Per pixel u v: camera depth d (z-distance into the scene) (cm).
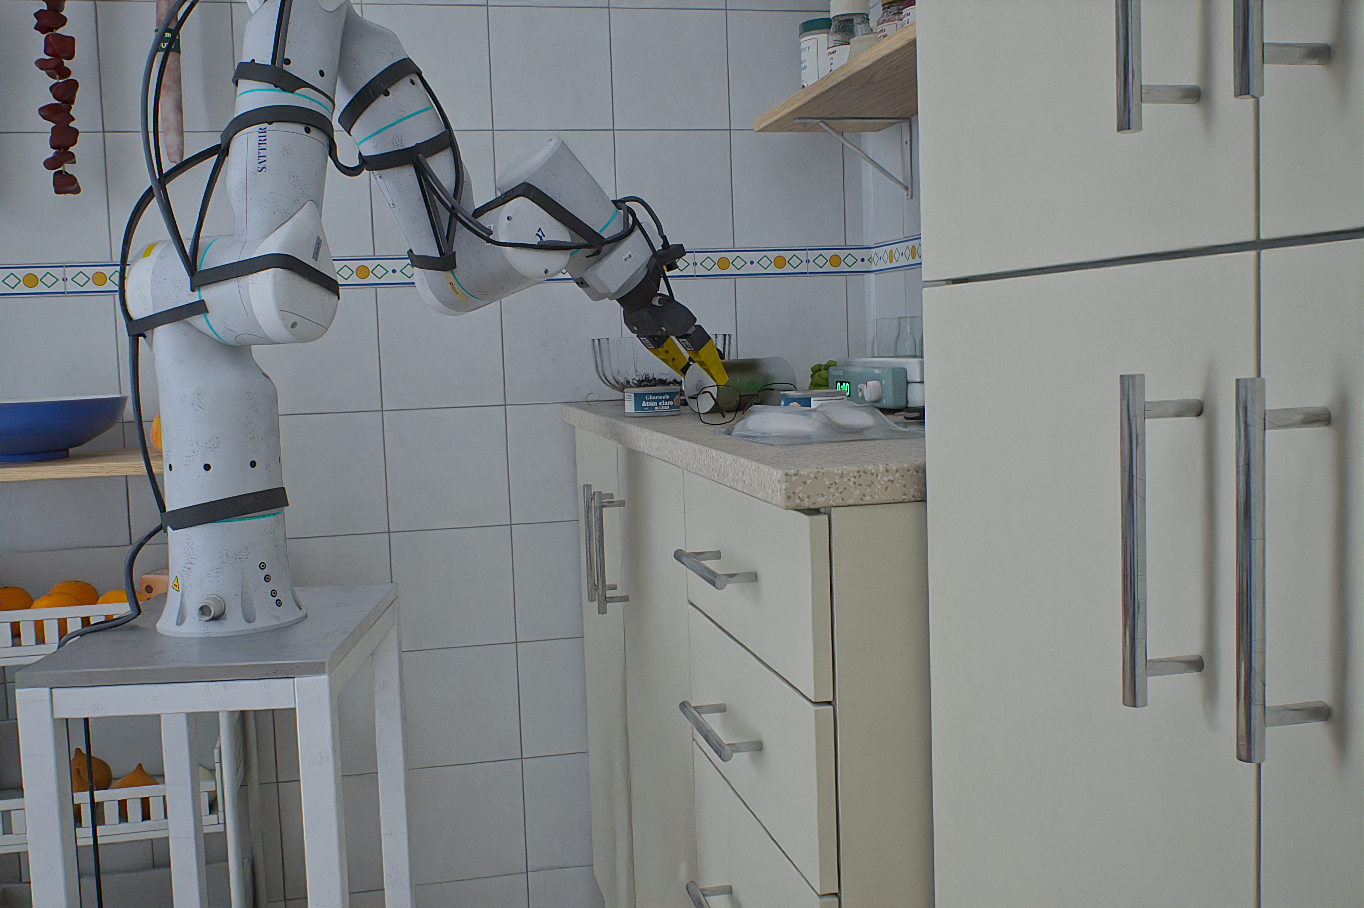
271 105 144.6
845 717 103.0
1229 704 65.7
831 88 188.8
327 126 148.2
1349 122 55.5
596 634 213.6
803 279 235.5
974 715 95.2
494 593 227.8
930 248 98.6
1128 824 75.5
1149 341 71.0
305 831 132.3
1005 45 85.3
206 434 143.5
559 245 158.5
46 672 130.0
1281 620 61.5
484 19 220.9
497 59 221.8
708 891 131.2
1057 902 84.3
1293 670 60.8
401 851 172.3
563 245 158.9
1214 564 66.3
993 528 90.7
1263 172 61.1
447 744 227.9
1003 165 86.5
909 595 103.4
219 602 143.4
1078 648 80.1
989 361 90.0
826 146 234.7
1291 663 60.9
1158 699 71.9
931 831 105.2
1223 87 63.6
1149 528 71.9
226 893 217.8
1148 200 70.4
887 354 232.7
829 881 103.9
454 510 225.4
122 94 210.0
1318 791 59.5
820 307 236.5
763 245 233.5
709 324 232.5
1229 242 63.9
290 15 147.0
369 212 219.2
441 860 229.0
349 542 222.1
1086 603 78.9
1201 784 68.4
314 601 161.7
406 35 218.5
